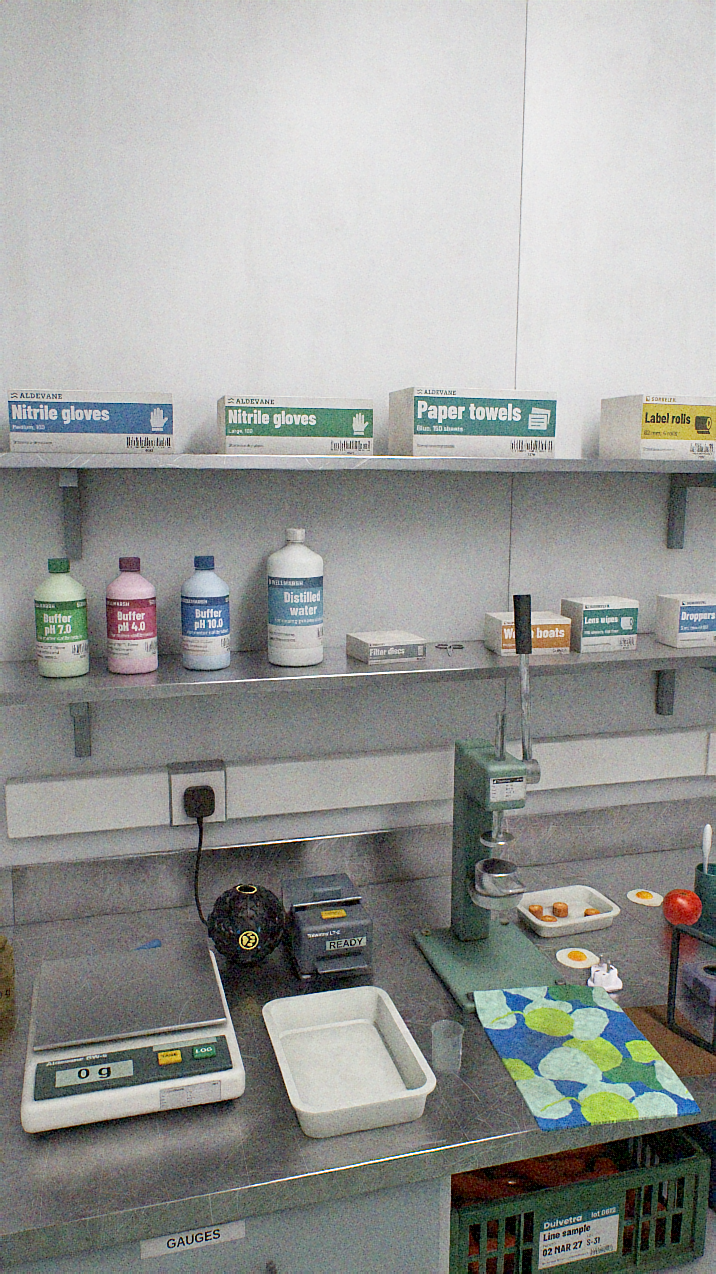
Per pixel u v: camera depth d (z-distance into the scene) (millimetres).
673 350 1749
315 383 1578
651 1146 1477
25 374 1455
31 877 1568
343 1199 1060
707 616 1670
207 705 1618
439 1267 1136
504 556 1723
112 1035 1159
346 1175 1033
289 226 1526
